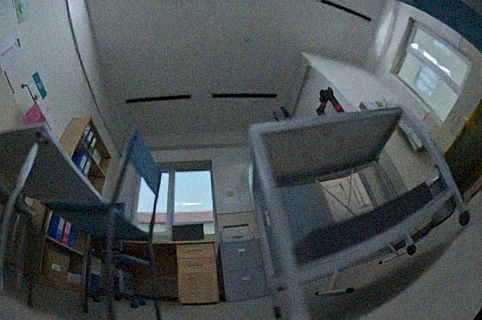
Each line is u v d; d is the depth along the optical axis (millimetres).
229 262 1815
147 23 2253
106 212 507
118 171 3241
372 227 451
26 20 787
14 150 601
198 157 3583
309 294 974
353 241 442
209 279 1627
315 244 468
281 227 451
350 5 2112
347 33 2518
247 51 2788
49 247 1152
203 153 3655
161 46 2563
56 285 841
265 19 2400
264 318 617
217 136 3982
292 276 360
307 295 959
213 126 3916
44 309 265
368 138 839
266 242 811
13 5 530
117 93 3036
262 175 569
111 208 514
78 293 1005
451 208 607
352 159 973
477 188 345
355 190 3148
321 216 2373
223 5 2209
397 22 1771
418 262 367
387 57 2268
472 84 665
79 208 518
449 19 273
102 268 2026
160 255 2188
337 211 2861
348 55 2853
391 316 159
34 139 582
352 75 2494
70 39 1617
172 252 2236
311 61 2622
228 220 2774
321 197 2625
